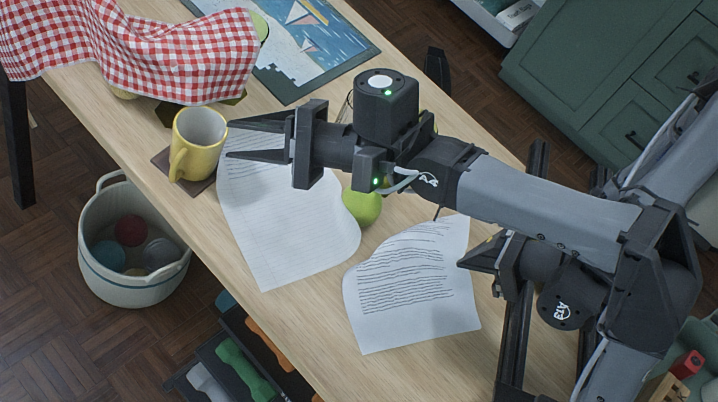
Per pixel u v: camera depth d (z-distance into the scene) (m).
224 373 1.533
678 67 2.052
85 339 1.662
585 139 2.453
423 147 0.805
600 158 2.447
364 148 0.757
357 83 0.769
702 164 0.824
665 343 0.650
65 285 1.722
